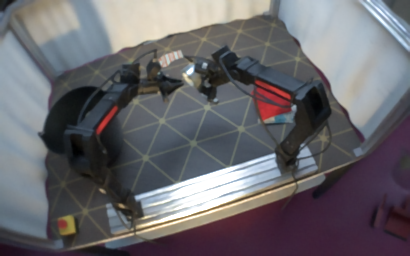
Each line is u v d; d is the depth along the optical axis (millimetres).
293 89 610
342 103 1157
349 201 1700
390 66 781
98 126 597
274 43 1360
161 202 926
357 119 1079
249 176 979
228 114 1146
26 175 863
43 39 1065
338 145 1073
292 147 791
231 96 1191
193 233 1616
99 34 1208
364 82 961
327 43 1108
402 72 727
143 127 1120
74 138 570
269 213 1676
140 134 1103
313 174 1015
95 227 912
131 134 1104
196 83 901
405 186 1735
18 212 737
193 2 1257
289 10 1325
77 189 983
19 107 906
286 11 1368
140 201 920
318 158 1047
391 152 1868
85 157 558
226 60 751
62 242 843
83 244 877
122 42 1337
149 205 919
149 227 920
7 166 748
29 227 785
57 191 976
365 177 1778
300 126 653
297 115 629
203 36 1392
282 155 882
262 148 1069
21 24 894
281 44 1357
